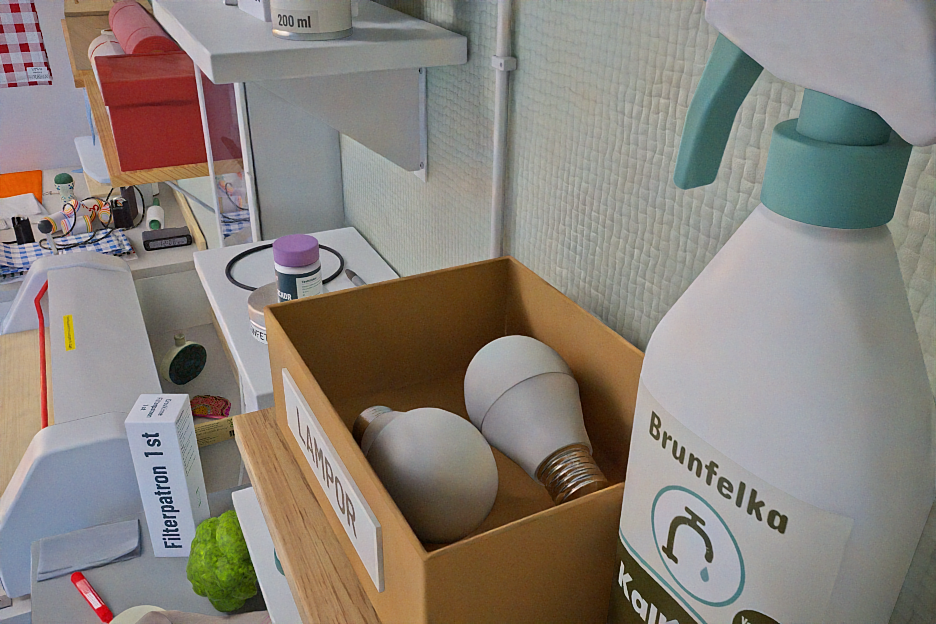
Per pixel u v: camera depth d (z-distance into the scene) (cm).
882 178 18.5
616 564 29.0
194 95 125.0
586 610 32.3
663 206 39.1
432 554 26.8
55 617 117.0
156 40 141.8
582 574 31.1
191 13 60.7
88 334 166.4
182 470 119.5
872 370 19.2
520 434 38.9
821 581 21.0
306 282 57.0
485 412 39.9
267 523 40.2
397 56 52.1
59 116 281.1
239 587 113.6
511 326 49.6
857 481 19.5
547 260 50.6
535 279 45.7
